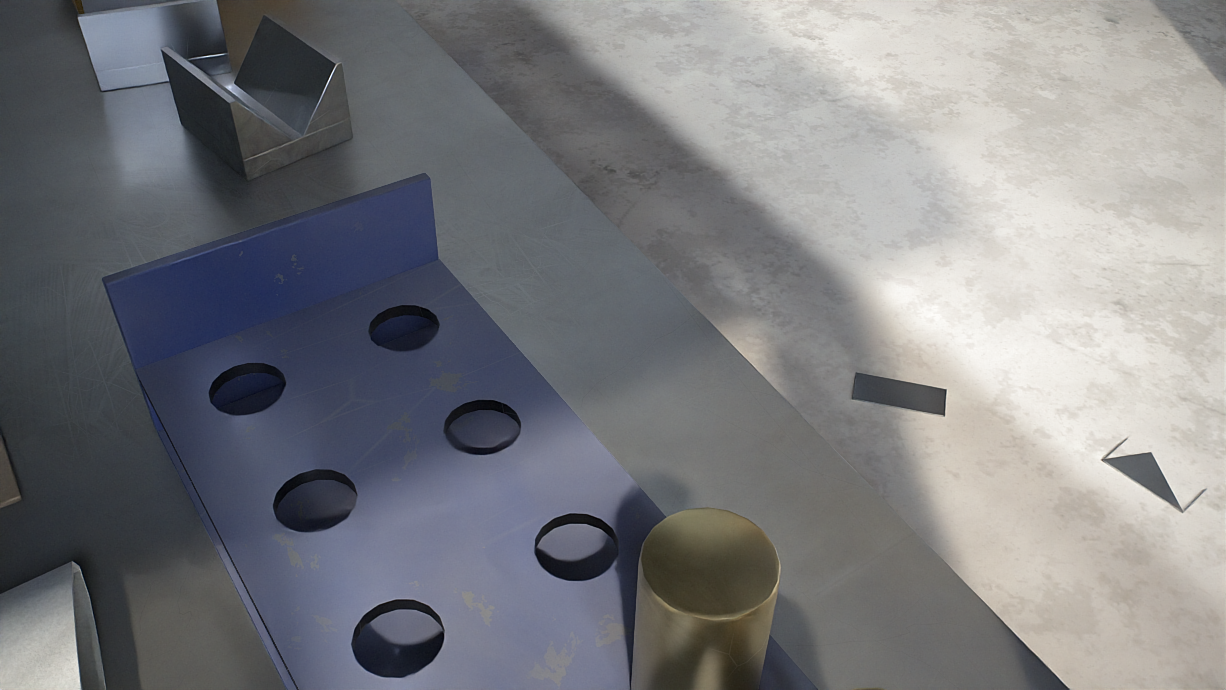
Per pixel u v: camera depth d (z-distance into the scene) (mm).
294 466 435
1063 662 708
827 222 1045
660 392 526
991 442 845
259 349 483
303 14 796
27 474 481
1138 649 716
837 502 479
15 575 443
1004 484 815
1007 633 433
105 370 529
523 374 475
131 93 712
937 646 428
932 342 926
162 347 473
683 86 1223
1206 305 968
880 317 948
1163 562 766
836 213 1056
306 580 396
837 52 1286
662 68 1251
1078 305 965
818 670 420
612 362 540
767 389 528
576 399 521
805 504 478
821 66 1262
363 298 509
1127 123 1185
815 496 481
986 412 868
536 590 395
